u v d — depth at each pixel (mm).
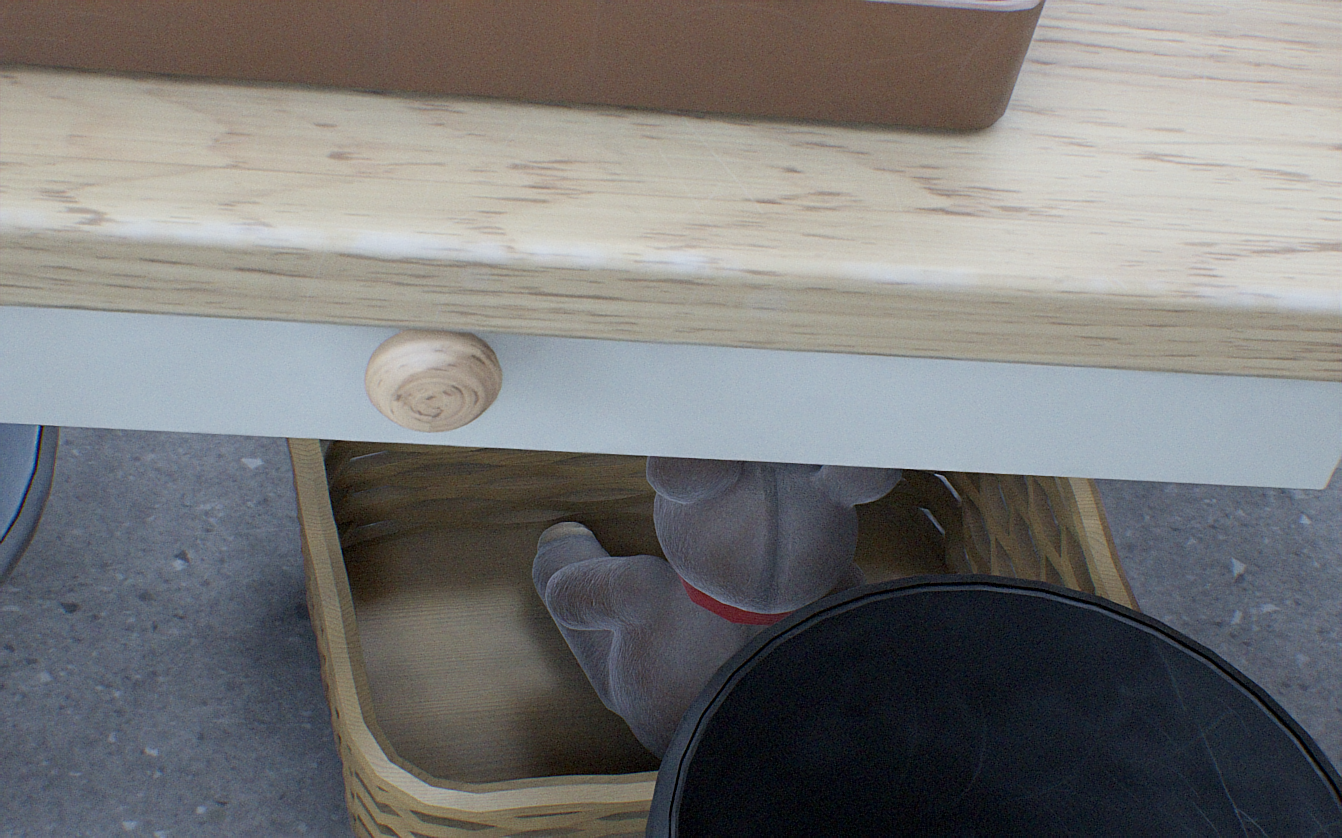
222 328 937
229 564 1730
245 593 1722
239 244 832
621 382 967
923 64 869
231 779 1655
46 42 839
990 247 870
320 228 835
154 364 946
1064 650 1384
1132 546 1841
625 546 1772
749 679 1325
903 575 1793
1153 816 1419
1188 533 1854
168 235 828
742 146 876
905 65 869
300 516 1603
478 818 1521
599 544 1738
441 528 1757
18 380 946
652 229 854
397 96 865
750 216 862
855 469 1569
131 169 835
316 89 862
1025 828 1459
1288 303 880
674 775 1285
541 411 974
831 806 1447
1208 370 896
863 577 1647
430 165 853
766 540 1569
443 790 1516
